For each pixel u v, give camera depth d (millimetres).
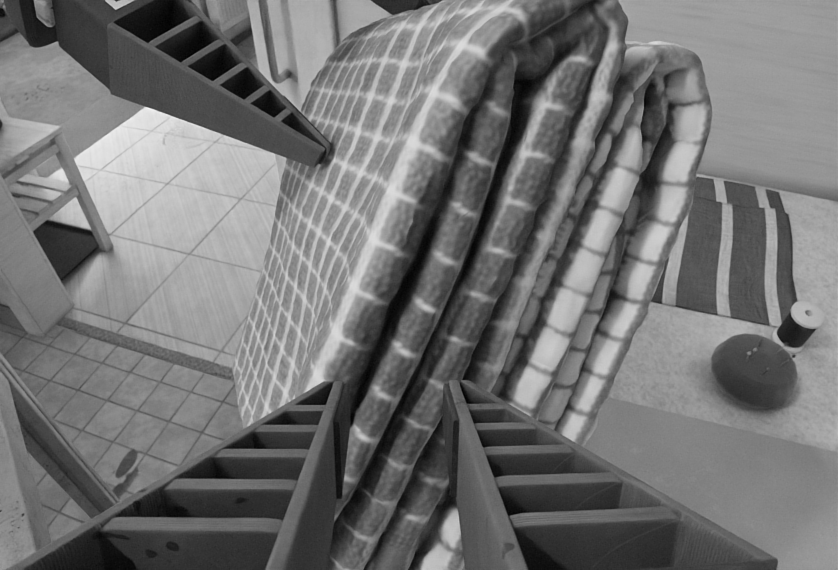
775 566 53
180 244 1968
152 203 2138
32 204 1654
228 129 178
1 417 555
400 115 151
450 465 99
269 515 69
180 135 2507
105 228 1896
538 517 62
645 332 516
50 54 3188
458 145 120
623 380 477
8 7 165
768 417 451
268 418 92
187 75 161
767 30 590
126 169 2306
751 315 531
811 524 385
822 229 634
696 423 445
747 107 650
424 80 122
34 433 724
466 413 95
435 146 115
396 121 152
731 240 611
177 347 1638
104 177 2263
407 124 121
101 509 883
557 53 120
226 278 1850
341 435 97
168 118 2624
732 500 398
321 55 760
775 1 569
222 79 165
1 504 489
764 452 427
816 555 369
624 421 446
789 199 676
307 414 97
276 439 87
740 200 669
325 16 720
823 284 567
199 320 1716
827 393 468
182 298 1780
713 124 677
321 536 77
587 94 123
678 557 63
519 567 53
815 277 574
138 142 2462
